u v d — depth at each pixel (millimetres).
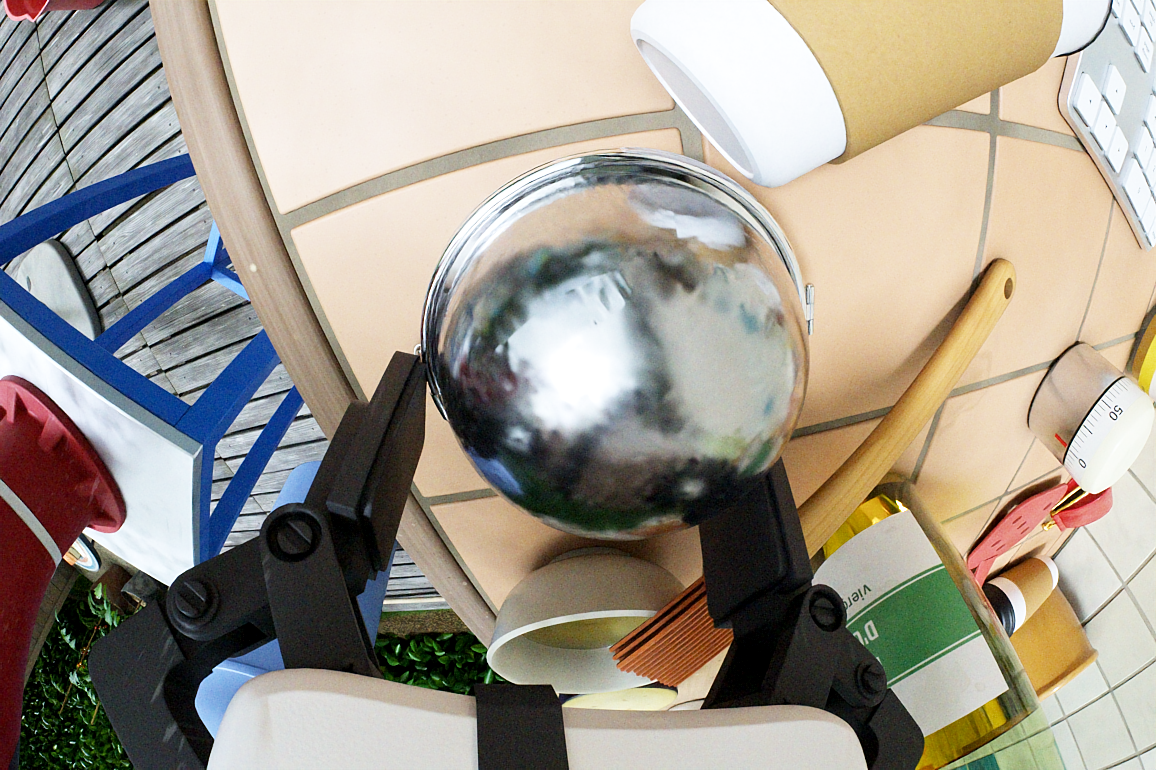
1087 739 190
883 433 124
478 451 74
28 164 580
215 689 692
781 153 61
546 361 60
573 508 71
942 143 93
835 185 104
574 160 70
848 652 74
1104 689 194
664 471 65
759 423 65
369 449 72
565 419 62
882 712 67
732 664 85
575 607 142
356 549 68
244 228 100
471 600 212
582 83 89
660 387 59
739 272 61
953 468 183
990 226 108
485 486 163
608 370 59
